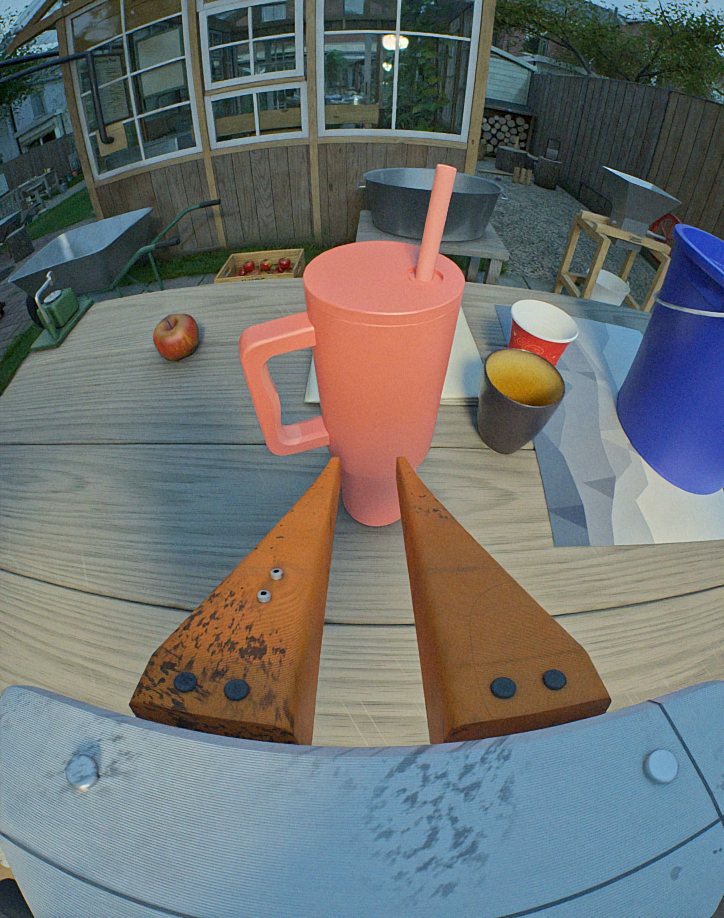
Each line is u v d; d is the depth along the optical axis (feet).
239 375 1.560
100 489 1.208
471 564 0.306
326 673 0.921
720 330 0.824
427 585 0.284
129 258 5.292
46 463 1.262
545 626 0.232
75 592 0.972
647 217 4.701
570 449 1.379
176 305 1.917
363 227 5.520
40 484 1.200
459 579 0.287
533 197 11.967
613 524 1.194
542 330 1.403
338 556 1.121
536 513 1.222
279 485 1.255
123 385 1.530
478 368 1.577
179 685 0.176
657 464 1.301
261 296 1.938
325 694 0.888
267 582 0.278
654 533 1.172
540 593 1.063
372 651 0.962
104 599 0.975
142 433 1.366
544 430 1.428
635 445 1.379
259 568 0.294
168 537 1.122
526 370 1.274
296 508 0.398
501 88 14.738
